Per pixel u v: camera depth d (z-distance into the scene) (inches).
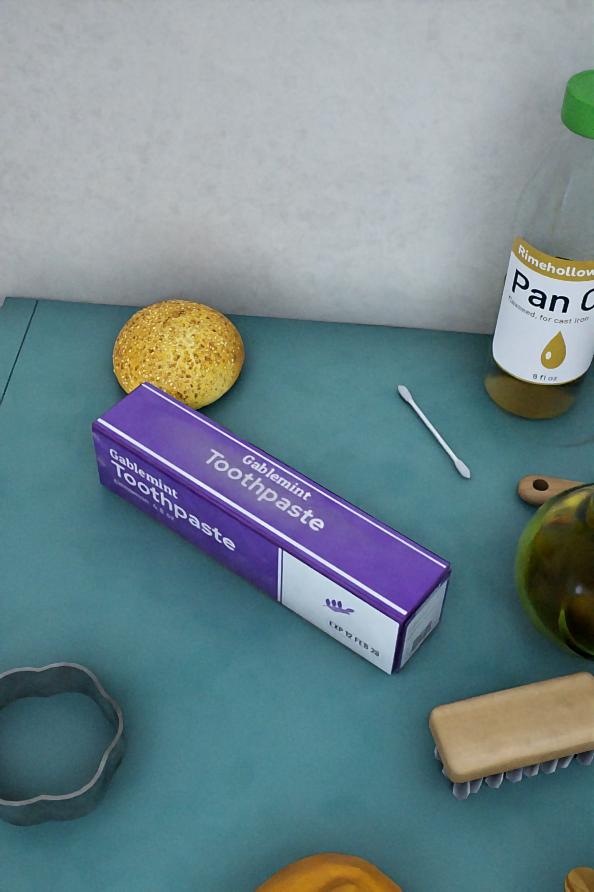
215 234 25.46
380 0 21.14
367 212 24.69
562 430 24.86
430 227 24.85
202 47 22.13
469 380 25.80
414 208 24.51
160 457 21.60
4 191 25.04
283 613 21.50
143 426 22.11
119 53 22.36
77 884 17.99
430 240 25.10
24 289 27.11
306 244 25.46
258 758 19.52
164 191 24.71
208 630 21.20
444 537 22.81
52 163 24.40
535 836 18.74
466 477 23.79
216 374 24.40
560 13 21.03
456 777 18.28
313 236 25.28
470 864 18.40
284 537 20.43
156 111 23.26
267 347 26.31
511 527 23.03
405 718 20.11
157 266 26.27
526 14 21.10
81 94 23.11
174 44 22.13
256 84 22.63
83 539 22.50
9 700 19.99
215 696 20.29
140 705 20.12
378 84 22.41
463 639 21.24
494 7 21.06
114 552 22.32
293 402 25.17
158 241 25.73
